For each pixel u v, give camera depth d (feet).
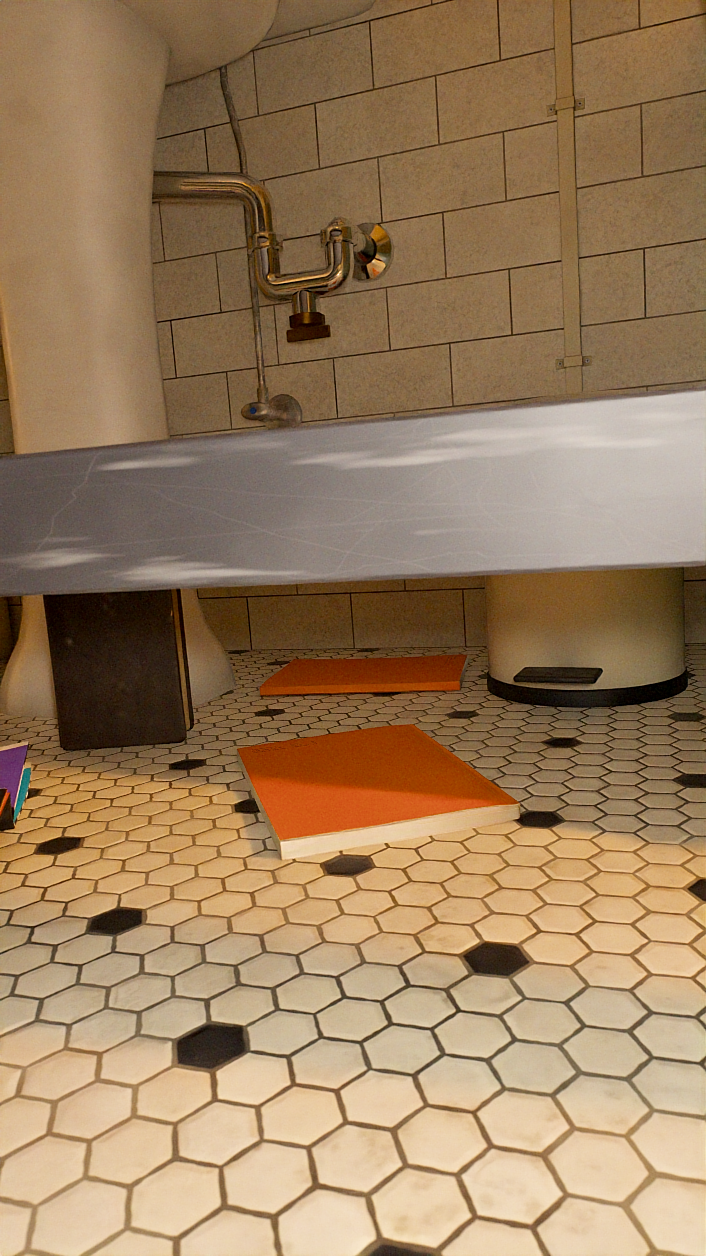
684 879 1.446
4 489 0.989
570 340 3.351
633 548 0.808
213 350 3.855
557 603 2.573
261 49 3.573
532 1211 0.808
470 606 3.685
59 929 1.431
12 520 0.993
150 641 2.475
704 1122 0.903
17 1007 1.210
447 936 1.317
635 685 2.582
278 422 3.792
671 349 3.283
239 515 0.913
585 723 2.419
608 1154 0.869
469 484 0.841
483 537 0.845
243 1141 0.924
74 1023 1.162
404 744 2.203
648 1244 0.764
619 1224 0.787
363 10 3.372
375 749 2.178
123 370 2.896
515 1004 1.132
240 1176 0.876
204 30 2.863
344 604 3.860
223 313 3.812
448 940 1.306
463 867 1.554
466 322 3.499
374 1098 0.975
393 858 1.614
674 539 0.797
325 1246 0.786
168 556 0.945
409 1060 1.036
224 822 1.862
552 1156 0.872
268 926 1.389
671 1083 0.964
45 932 1.424
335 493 0.880
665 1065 0.994
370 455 0.863
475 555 0.850
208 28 2.856
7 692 3.062
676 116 3.152
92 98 2.701
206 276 3.808
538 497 0.824
